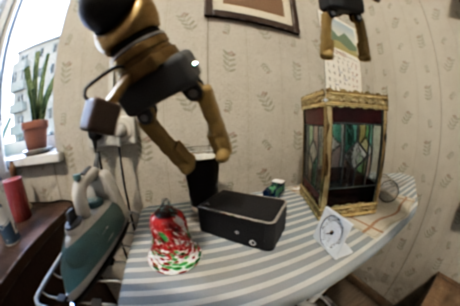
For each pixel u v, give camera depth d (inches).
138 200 19.92
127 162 18.73
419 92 19.61
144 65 4.98
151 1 4.30
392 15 18.93
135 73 5.04
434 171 18.45
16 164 11.94
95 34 4.57
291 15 20.71
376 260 29.86
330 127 11.83
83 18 3.50
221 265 9.42
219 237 12.18
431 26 11.82
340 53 24.76
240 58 20.39
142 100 6.13
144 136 18.84
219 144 8.29
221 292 7.42
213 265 9.41
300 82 23.67
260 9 19.22
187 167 8.88
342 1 7.69
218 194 14.55
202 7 17.41
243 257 10.09
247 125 22.43
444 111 15.22
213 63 19.55
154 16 4.63
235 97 21.24
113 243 10.27
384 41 23.62
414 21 14.86
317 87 24.78
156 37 4.93
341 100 11.18
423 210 20.34
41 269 7.89
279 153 24.71
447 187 15.56
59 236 12.34
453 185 14.31
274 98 22.87
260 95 22.18
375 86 29.37
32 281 6.13
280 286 7.59
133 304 6.02
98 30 4.21
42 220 10.98
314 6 21.91
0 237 5.92
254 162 23.74
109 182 12.82
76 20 12.45
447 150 15.58
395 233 9.90
